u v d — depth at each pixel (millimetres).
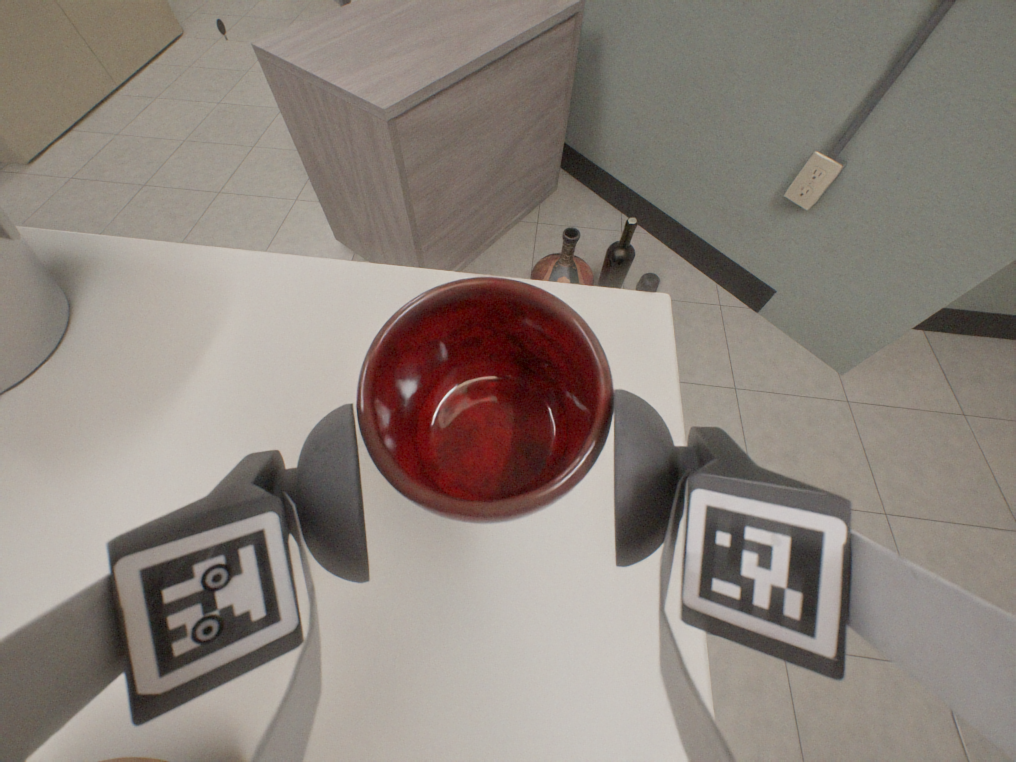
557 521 229
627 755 180
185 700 51
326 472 76
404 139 867
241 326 296
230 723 184
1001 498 976
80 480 239
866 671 803
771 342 1200
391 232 1101
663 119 1172
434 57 883
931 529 939
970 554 913
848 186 908
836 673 50
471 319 114
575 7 1046
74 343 287
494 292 101
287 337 291
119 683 191
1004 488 989
